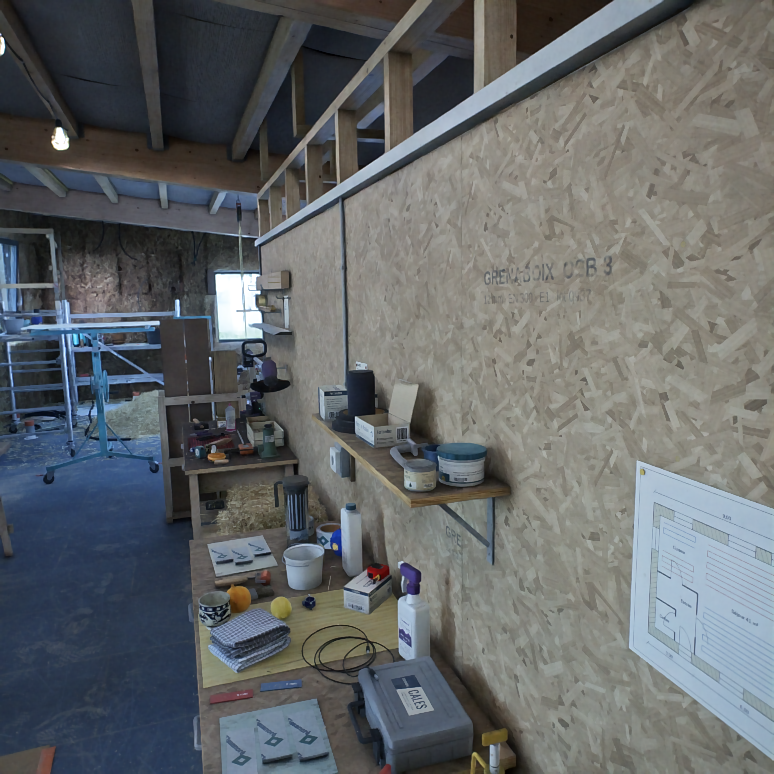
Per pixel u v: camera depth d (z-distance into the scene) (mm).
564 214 1038
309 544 2122
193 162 4928
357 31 1976
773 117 672
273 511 2673
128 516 4996
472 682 1509
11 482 5979
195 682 2842
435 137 1440
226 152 4995
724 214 739
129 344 10103
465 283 1407
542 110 1079
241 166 5045
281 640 1672
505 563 1311
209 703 1471
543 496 1155
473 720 1395
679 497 834
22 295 9505
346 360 2414
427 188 1577
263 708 1450
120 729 2544
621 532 952
